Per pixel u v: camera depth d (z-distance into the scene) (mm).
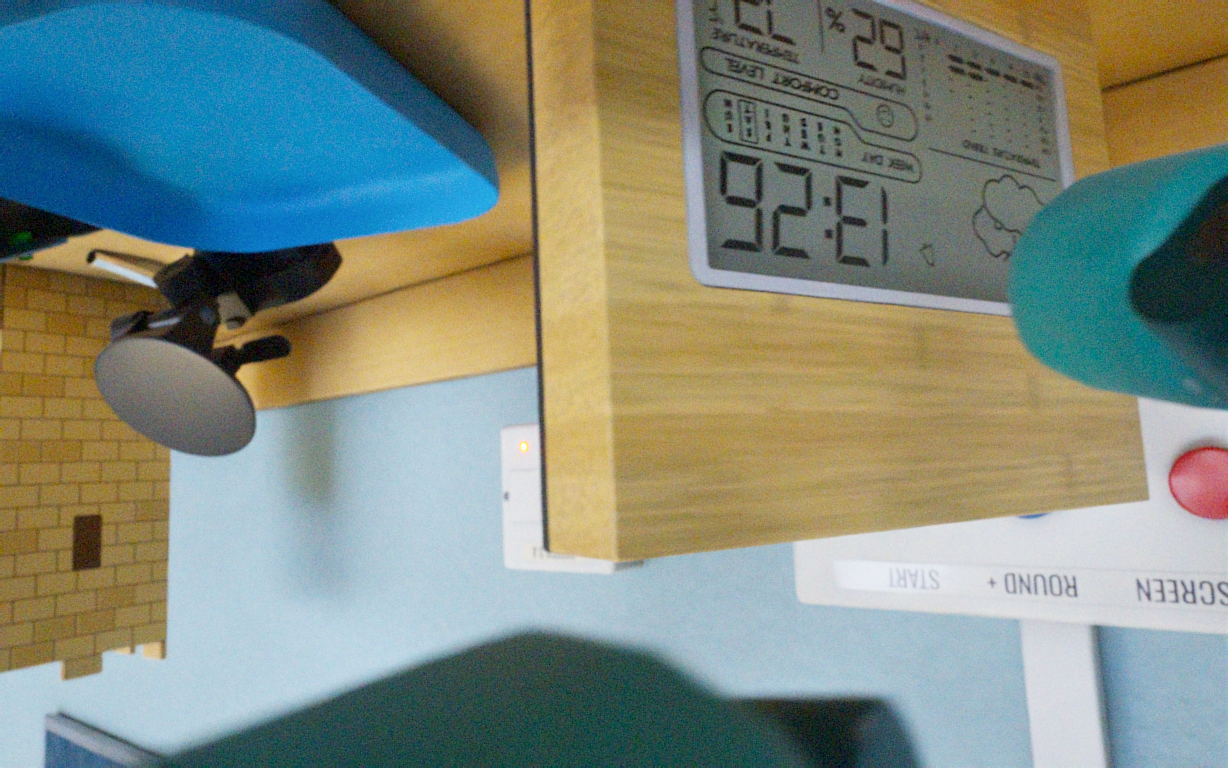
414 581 581
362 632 617
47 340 482
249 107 285
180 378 342
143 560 516
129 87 267
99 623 491
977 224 170
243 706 722
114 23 230
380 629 603
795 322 137
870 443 143
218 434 363
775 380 133
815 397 137
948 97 171
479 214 340
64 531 480
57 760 955
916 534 324
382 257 493
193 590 797
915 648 358
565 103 129
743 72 140
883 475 143
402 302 572
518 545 470
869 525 140
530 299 491
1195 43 274
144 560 517
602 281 118
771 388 132
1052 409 174
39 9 186
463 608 546
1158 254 59
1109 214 65
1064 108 193
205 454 373
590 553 119
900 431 147
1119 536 280
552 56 134
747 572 413
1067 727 302
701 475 122
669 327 123
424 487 581
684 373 123
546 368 133
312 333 645
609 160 121
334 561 647
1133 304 57
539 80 138
